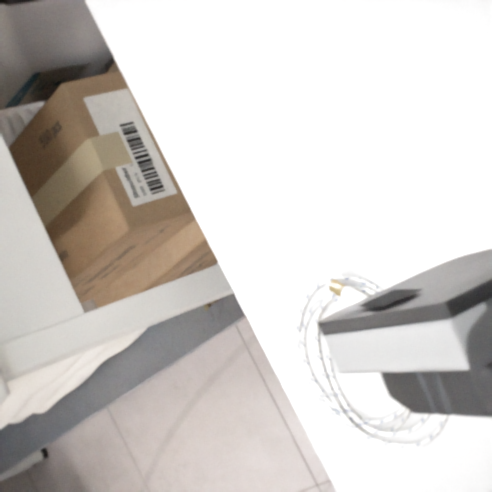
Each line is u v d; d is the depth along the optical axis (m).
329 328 0.119
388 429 0.735
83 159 1.327
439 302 0.091
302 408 0.805
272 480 2.057
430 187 0.655
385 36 0.648
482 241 0.635
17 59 1.555
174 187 1.359
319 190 0.729
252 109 0.757
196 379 2.154
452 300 0.090
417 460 0.727
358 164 0.695
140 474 2.431
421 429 0.716
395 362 0.105
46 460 2.787
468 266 0.112
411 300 0.103
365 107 0.677
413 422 0.720
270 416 2.006
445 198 0.648
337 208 0.720
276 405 1.983
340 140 0.701
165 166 1.364
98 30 1.668
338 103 0.693
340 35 0.675
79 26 1.651
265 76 0.737
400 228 0.683
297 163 0.737
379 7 0.645
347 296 0.715
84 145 1.317
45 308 1.067
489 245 0.632
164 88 0.825
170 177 1.362
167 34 0.805
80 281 1.473
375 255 0.706
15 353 1.020
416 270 0.682
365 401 0.751
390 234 0.691
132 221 1.300
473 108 0.614
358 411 0.759
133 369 1.915
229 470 2.157
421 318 0.095
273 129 0.746
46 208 1.429
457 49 0.610
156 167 1.355
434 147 0.644
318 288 0.756
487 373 0.082
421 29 0.626
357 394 0.755
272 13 0.715
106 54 1.673
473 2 0.592
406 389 0.115
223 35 0.758
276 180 0.758
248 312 0.822
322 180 0.724
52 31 1.616
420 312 0.095
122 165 1.324
